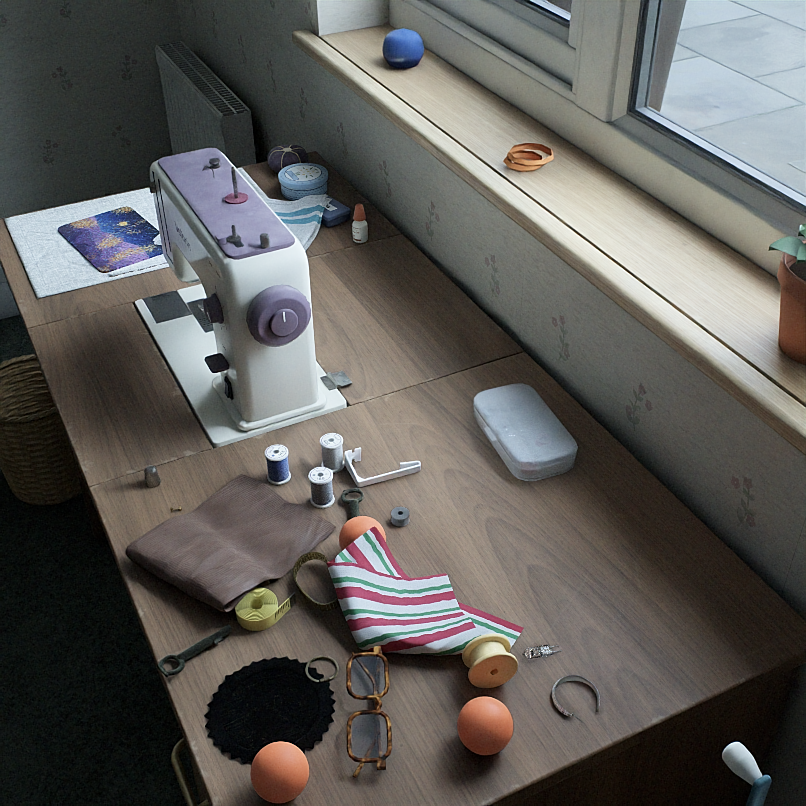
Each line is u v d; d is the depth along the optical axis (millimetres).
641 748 999
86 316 1506
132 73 2666
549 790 959
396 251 1645
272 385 1269
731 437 1106
